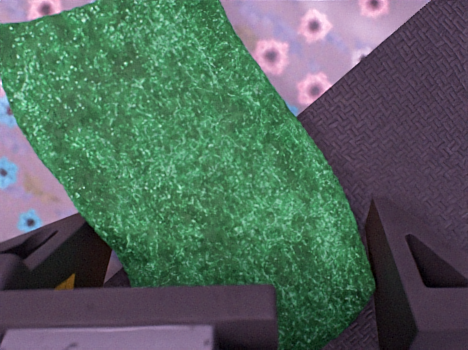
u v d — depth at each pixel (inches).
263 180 4.52
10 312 2.92
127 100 4.48
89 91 4.49
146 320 2.79
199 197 4.55
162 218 4.56
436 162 5.64
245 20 5.56
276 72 5.61
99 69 4.46
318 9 5.54
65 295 2.99
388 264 4.37
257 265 4.56
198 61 4.48
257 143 4.54
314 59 5.59
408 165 5.64
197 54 4.49
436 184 5.66
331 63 5.60
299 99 5.64
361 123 5.60
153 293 2.94
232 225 4.55
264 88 4.58
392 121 5.60
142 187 4.55
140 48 4.45
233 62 4.60
